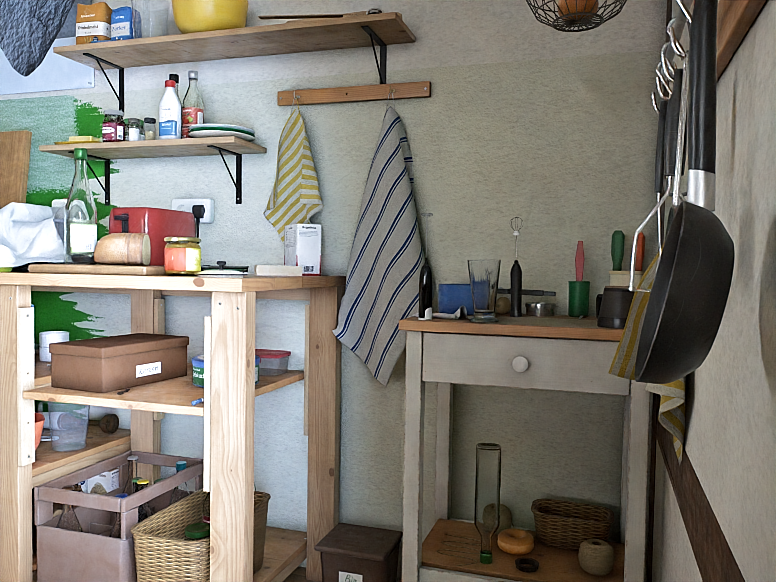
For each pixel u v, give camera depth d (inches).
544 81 73.43
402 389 79.75
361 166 80.30
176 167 88.23
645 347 24.83
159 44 80.06
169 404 61.46
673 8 62.14
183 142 78.66
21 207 75.36
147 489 67.93
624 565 58.62
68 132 93.38
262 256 84.82
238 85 84.98
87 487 88.90
